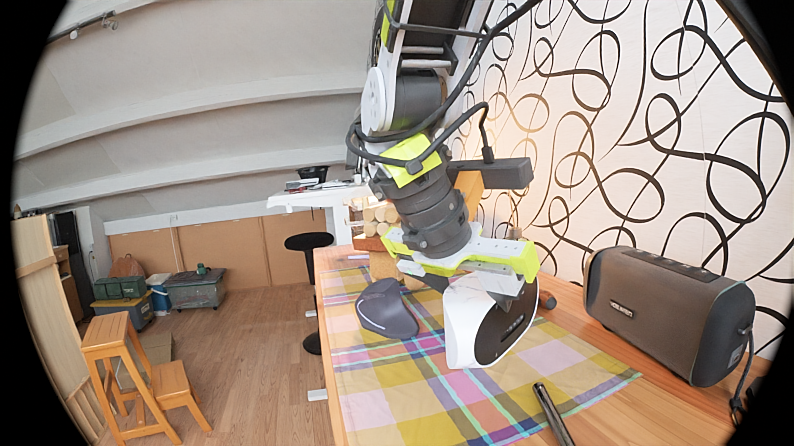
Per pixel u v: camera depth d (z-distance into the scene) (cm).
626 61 42.4
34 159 184.2
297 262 389.4
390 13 21.2
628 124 45.0
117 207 302.4
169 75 189.9
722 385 20.3
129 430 98.8
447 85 28.1
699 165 33.3
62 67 135.2
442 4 23.2
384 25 22.9
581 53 51.6
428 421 28.0
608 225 52.2
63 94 153.3
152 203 318.7
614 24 42.5
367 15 198.5
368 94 29.9
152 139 237.1
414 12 23.4
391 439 25.8
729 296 20.2
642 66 39.7
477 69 89.1
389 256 60.5
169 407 118.8
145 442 108.7
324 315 55.8
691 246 35.6
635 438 19.5
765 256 23.6
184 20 158.0
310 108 265.9
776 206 22.0
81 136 179.1
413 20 24.1
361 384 35.1
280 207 375.1
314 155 311.1
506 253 30.0
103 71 159.0
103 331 108.1
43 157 189.3
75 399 92.1
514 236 62.6
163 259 343.4
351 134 32.4
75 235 266.1
